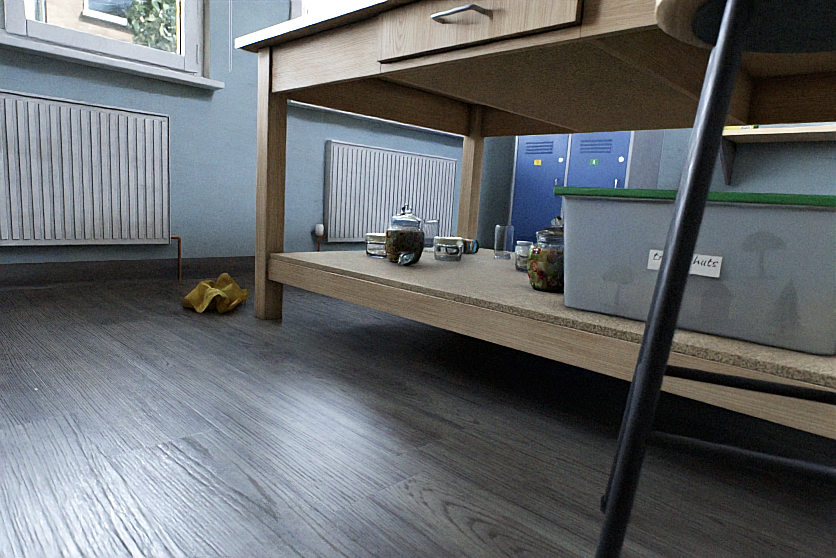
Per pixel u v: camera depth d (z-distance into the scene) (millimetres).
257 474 819
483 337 1159
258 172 1754
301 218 2884
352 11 1295
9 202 1938
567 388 1305
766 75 1638
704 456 465
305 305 2076
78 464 814
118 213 2199
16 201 1948
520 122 2298
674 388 885
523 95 1483
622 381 1387
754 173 3016
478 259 1992
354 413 1072
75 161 2059
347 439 956
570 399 1230
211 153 2481
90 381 1152
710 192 901
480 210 3981
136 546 639
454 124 2368
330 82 1475
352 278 1463
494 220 4124
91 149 2092
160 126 2262
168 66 2324
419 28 1203
